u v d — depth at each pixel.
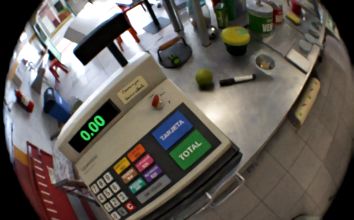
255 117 0.476
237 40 0.520
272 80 0.513
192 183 0.345
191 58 0.654
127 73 0.358
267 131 0.445
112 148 0.363
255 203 1.060
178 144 0.350
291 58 0.516
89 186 0.338
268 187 1.089
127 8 2.353
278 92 0.488
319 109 1.200
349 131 0.876
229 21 0.718
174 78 0.628
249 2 0.527
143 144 0.358
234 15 0.690
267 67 0.540
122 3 1.826
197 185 0.340
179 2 2.296
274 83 0.506
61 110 1.888
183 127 0.354
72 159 0.355
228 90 0.543
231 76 0.565
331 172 0.848
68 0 2.480
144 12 2.967
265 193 1.073
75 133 0.340
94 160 0.359
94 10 2.907
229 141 0.341
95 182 0.340
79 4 2.872
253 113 0.483
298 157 1.104
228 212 1.092
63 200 0.988
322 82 1.297
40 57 2.352
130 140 0.364
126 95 0.371
